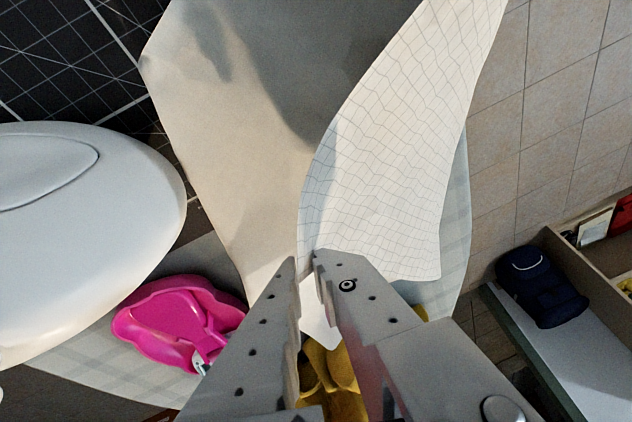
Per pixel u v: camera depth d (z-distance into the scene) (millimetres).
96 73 120
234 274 210
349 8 125
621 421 1516
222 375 71
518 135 1393
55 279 77
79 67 118
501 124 1330
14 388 1570
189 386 284
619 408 1545
